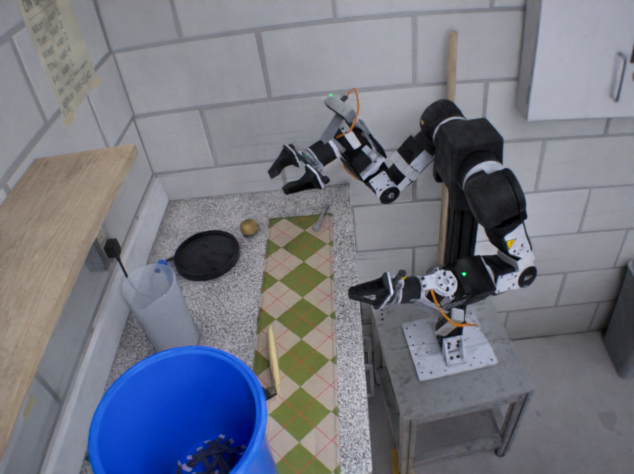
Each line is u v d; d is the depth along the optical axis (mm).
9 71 824
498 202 933
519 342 2071
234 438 934
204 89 1332
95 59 1165
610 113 1251
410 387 1458
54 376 906
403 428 1423
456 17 1195
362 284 982
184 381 824
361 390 995
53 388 898
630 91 1204
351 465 878
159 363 783
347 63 1284
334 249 1317
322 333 1114
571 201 1583
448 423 1840
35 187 811
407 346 1570
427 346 1549
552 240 1698
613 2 1050
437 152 1120
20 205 775
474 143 1012
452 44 1188
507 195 930
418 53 1262
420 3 1174
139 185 1402
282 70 1298
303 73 1304
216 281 1276
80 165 846
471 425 1820
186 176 1524
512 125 1399
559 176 1517
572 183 1534
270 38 1239
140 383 779
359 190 1560
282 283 1243
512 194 927
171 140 1438
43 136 936
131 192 1345
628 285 1739
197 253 1342
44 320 571
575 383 1884
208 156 1476
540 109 1252
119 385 748
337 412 962
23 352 536
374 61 1280
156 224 1457
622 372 1837
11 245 694
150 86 1322
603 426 1726
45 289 613
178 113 1379
